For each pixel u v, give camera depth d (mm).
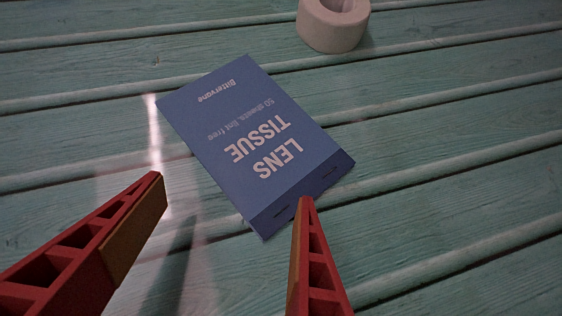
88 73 166
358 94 183
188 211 136
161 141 151
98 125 152
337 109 175
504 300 134
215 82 168
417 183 158
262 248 132
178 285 122
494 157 172
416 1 237
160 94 165
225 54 185
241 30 197
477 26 231
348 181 153
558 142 184
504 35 229
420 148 169
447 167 165
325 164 152
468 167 167
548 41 232
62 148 143
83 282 71
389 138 170
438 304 130
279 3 215
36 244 122
